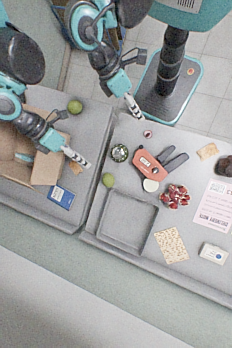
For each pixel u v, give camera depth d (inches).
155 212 24.80
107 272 22.30
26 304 15.33
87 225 28.66
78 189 28.05
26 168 27.70
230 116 50.69
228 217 22.76
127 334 15.58
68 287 18.36
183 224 24.48
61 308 15.97
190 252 24.84
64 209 29.36
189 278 25.01
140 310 18.38
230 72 49.04
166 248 25.61
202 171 22.76
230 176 20.04
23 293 16.20
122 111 58.65
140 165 23.07
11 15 37.37
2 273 17.51
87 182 27.43
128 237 26.91
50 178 22.92
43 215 29.19
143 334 16.04
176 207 22.67
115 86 13.38
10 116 11.51
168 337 16.52
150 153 24.16
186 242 24.77
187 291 23.62
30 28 42.69
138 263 24.72
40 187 29.96
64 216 29.58
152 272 24.36
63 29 51.93
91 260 23.55
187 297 22.50
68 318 15.30
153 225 25.67
